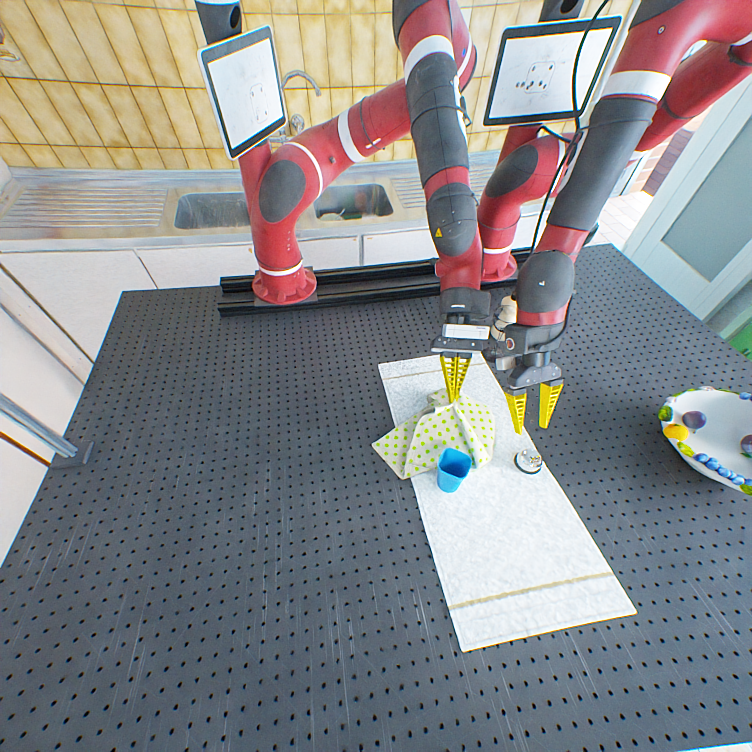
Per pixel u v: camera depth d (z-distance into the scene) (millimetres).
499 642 667
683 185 2417
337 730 603
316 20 1571
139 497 829
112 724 615
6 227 1544
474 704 623
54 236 1511
